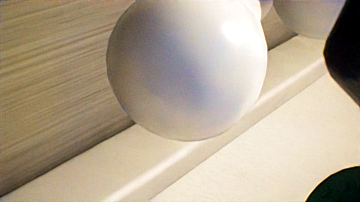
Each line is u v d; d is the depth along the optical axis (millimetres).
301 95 392
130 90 239
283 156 324
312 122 362
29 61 225
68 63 243
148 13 235
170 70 229
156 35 230
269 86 356
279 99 361
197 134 245
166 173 274
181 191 284
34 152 245
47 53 231
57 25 230
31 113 235
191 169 295
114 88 248
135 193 257
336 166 323
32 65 227
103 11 250
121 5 258
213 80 230
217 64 229
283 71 378
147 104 238
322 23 346
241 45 233
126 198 252
